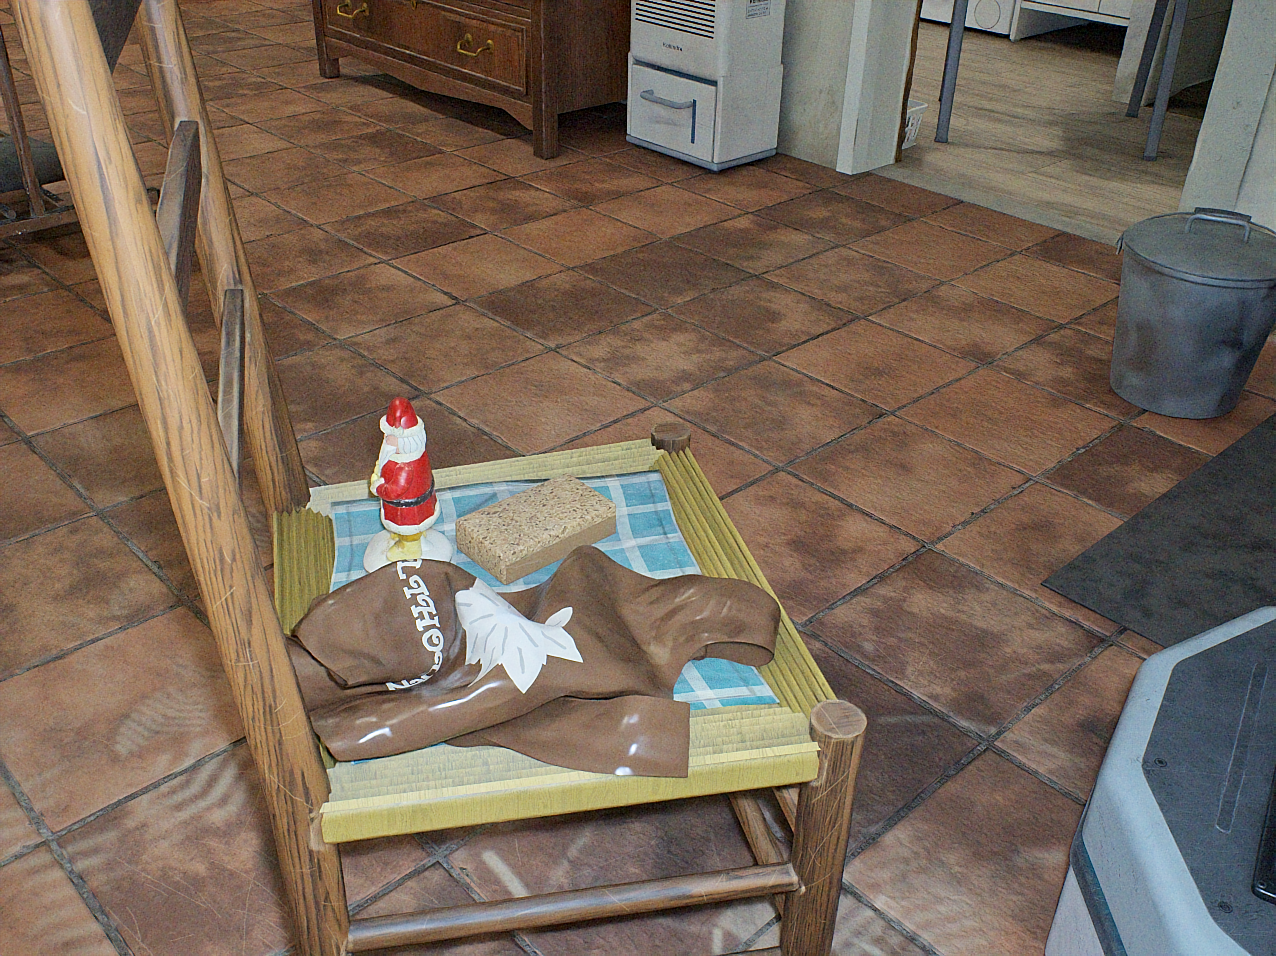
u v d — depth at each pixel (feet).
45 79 1.566
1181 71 11.575
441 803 2.384
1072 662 4.452
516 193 8.748
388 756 2.451
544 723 2.494
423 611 2.627
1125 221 8.581
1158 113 9.721
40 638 4.409
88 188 1.643
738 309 7.097
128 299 1.730
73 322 6.698
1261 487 5.513
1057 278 7.637
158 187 8.645
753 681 2.668
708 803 3.817
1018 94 11.588
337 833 2.366
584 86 9.423
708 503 3.292
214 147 2.730
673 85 9.179
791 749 2.499
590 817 3.754
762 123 9.304
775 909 3.483
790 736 2.539
